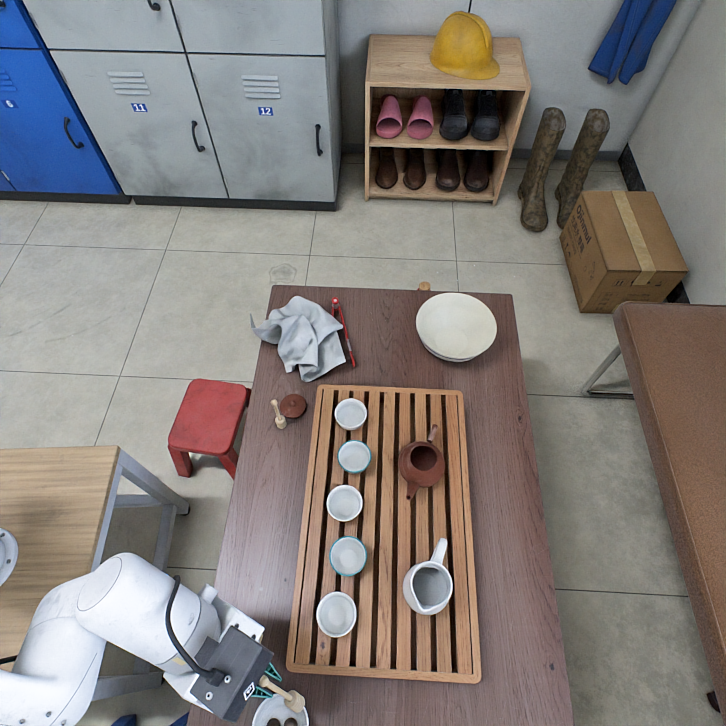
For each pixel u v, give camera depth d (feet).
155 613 1.544
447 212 6.768
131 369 5.429
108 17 4.674
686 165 5.677
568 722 2.383
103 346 5.593
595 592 4.225
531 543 2.826
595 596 4.209
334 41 5.580
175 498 4.232
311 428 3.212
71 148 5.975
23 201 6.903
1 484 3.100
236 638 1.569
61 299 5.960
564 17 5.746
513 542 2.829
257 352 5.546
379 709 2.412
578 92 6.500
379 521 2.868
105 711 3.786
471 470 3.059
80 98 5.404
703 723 3.740
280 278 6.133
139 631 1.515
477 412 3.272
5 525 2.965
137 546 4.433
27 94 5.396
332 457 3.078
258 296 5.979
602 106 6.648
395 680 2.475
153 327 5.734
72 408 5.174
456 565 2.606
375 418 3.064
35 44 4.927
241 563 2.771
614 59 5.910
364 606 2.503
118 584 1.489
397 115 6.109
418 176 6.752
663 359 3.822
